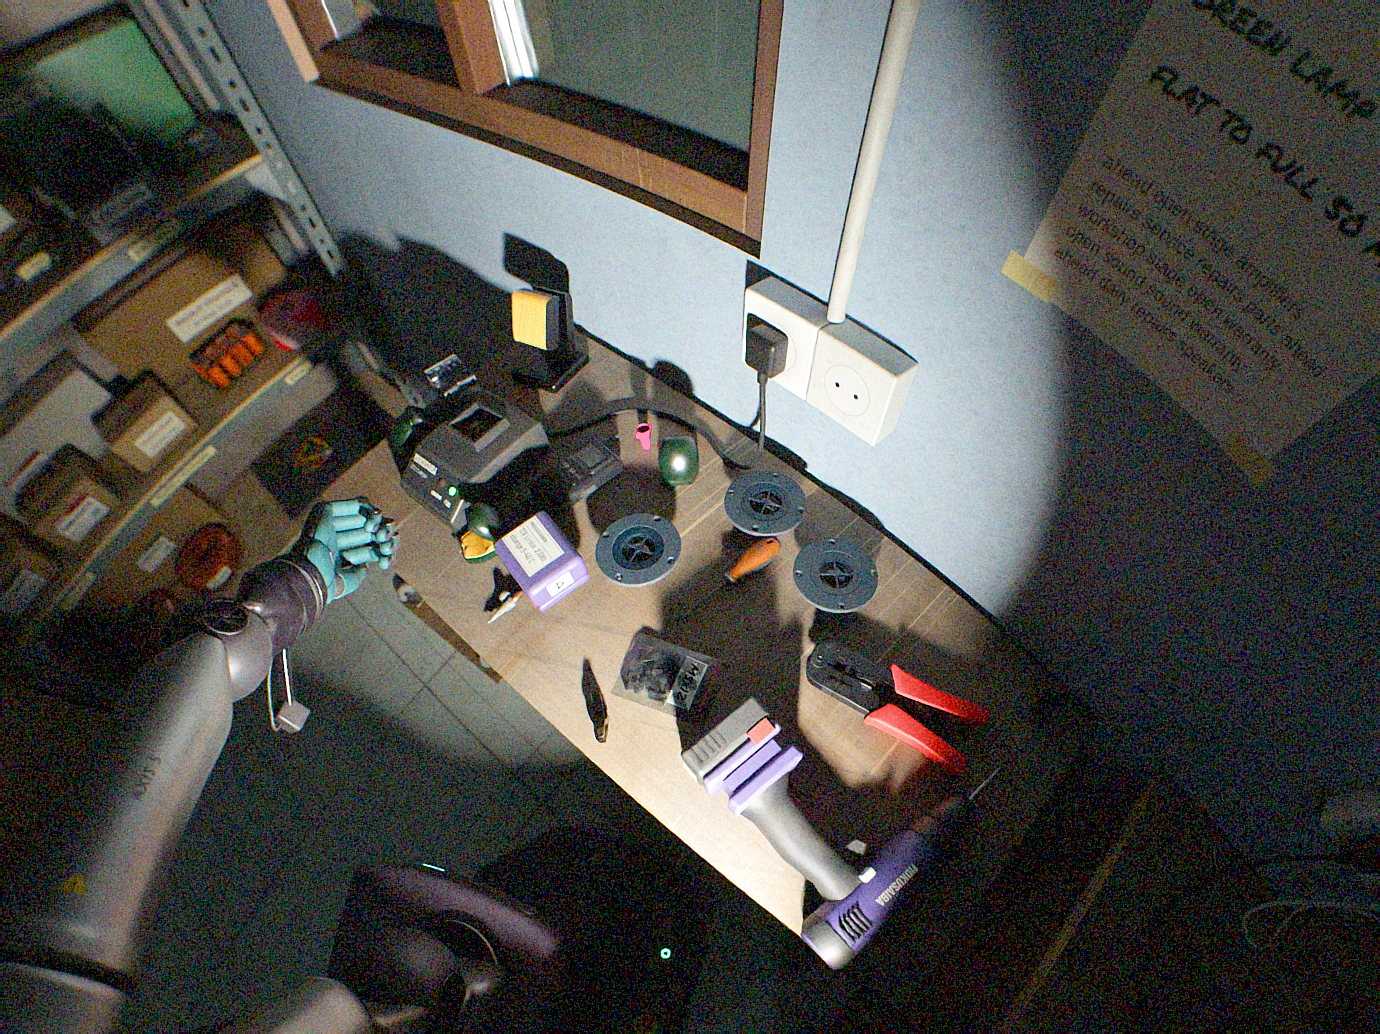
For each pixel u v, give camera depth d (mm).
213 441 721
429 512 507
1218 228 185
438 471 470
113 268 368
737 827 522
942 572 617
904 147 236
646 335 543
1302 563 313
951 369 381
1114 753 671
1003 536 508
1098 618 511
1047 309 291
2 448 439
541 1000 535
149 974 906
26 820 678
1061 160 201
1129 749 642
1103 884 565
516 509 528
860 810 548
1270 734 457
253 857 1046
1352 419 217
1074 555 468
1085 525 431
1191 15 109
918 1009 897
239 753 1072
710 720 534
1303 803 485
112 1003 131
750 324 411
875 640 581
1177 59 128
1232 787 554
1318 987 614
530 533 469
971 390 388
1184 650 463
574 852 1007
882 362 384
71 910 124
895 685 555
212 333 683
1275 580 340
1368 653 320
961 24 156
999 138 206
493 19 254
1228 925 593
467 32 254
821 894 496
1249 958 593
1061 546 470
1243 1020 578
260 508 1059
